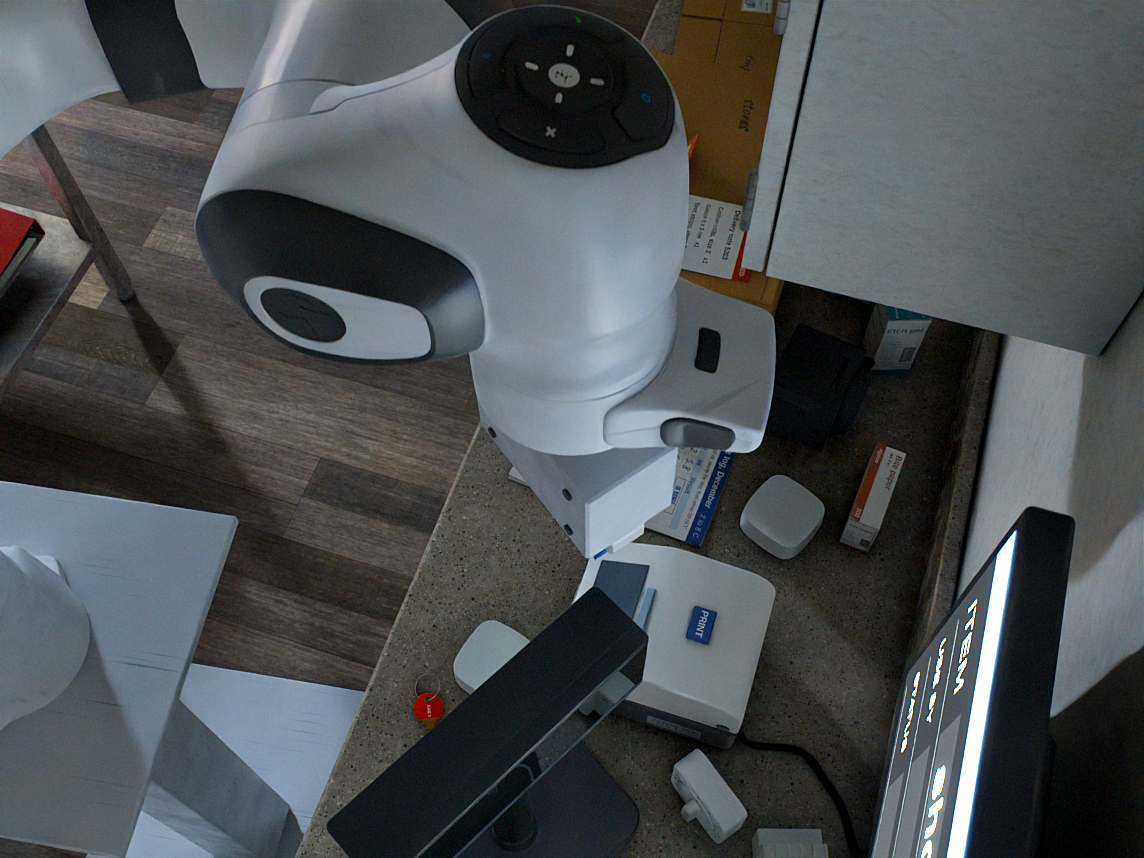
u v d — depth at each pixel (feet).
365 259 1.299
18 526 3.934
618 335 1.413
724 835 3.283
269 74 1.398
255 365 7.854
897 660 3.671
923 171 2.287
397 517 7.270
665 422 1.581
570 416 1.548
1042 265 2.398
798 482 3.987
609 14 9.430
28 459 7.544
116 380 7.825
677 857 3.399
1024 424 3.189
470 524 3.941
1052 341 2.584
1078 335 2.540
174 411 7.693
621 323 1.386
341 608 6.984
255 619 6.964
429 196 1.257
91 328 8.040
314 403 7.695
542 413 1.552
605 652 2.525
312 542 7.202
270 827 6.092
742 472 4.011
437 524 3.948
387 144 1.256
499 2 1.529
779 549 3.788
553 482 1.799
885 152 2.277
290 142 1.309
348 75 1.363
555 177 1.181
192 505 7.349
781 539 3.771
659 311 1.470
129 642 3.721
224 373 7.829
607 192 1.205
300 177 1.293
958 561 3.514
